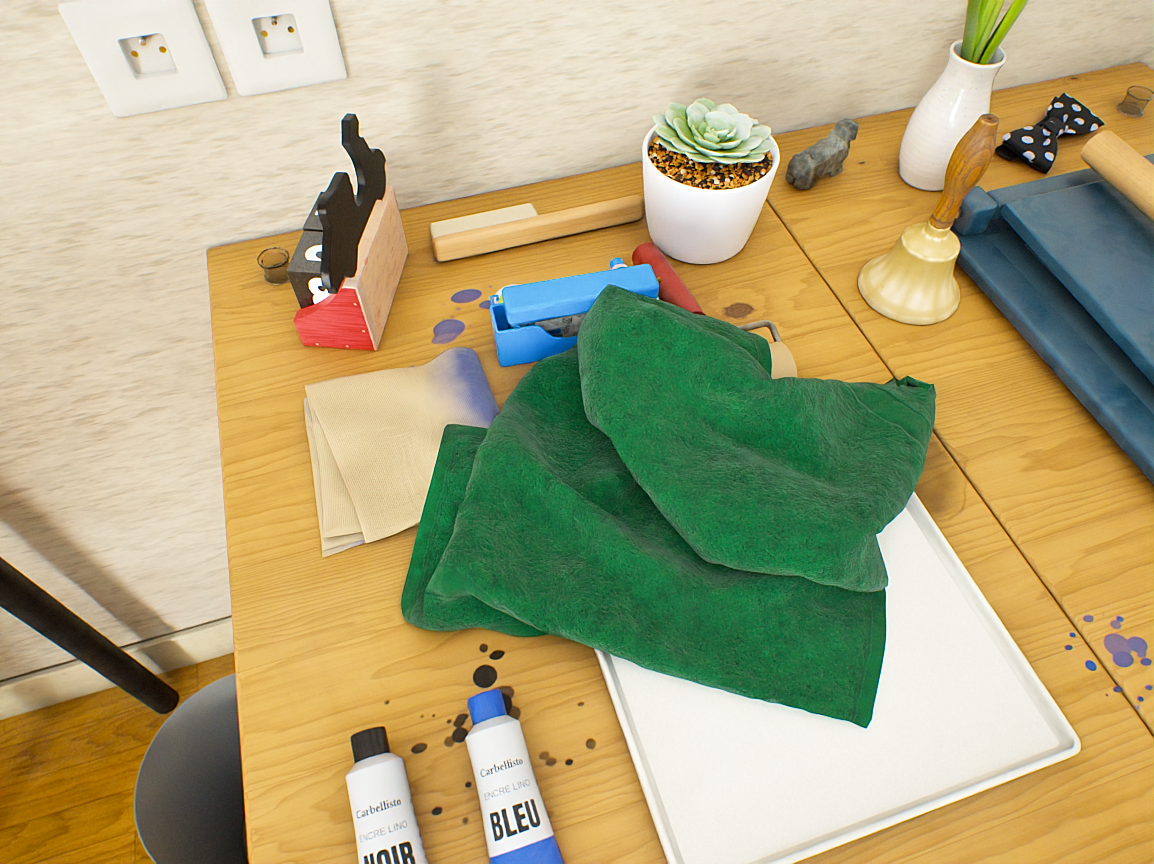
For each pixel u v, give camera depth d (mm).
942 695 458
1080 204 643
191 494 953
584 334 543
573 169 752
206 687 946
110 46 541
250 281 665
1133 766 439
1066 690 463
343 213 537
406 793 410
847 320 638
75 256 664
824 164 721
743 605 473
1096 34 823
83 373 762
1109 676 469
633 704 455
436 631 485
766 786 429
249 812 426
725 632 468
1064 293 627
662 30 668
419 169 701
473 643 481
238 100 605
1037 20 784
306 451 564
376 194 603
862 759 437
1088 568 509
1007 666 468
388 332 631
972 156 540
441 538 510
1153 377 555
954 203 576
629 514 527
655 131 649
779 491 490
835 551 467
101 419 815
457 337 628
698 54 697
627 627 458
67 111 574
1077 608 493
